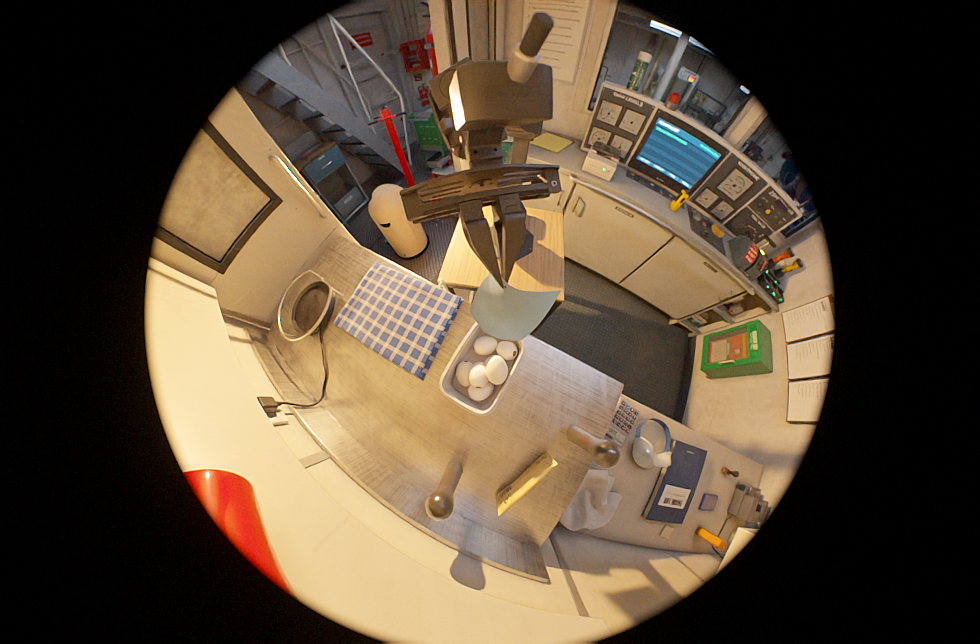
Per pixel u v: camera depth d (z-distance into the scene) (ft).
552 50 1.794
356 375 1.355
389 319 1.500
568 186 3.049
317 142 3.853
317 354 1.409
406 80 5.109
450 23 1.091
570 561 0.823
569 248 4.443
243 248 1.011
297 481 0.418
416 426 1.233
